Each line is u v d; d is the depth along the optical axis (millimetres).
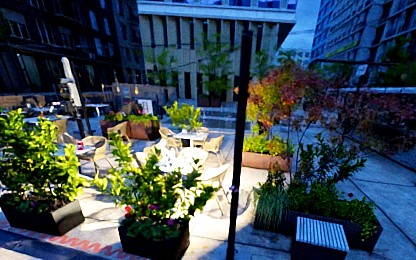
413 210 4455
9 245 2774
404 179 6153
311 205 3246
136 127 8056
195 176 2320
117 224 3371
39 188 2976
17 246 2760
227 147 8111
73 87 7926
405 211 4392
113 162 5858
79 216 3283
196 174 2428
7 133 2538
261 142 5892
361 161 3171
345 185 5451
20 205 2877
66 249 2754
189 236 2979
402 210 4423
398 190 5381
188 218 2663
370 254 3119
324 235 2784
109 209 3742
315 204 3249
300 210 3301
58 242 2923
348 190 5175
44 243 2823
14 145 2651
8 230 3077
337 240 2666
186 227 2819
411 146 7069
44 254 2668
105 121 7609
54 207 3054
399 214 4261
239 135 1873
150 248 2673
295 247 2743
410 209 4487
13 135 2560
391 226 3841
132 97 15160
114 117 7680
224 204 4165
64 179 2783
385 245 3333
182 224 2722
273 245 3159
